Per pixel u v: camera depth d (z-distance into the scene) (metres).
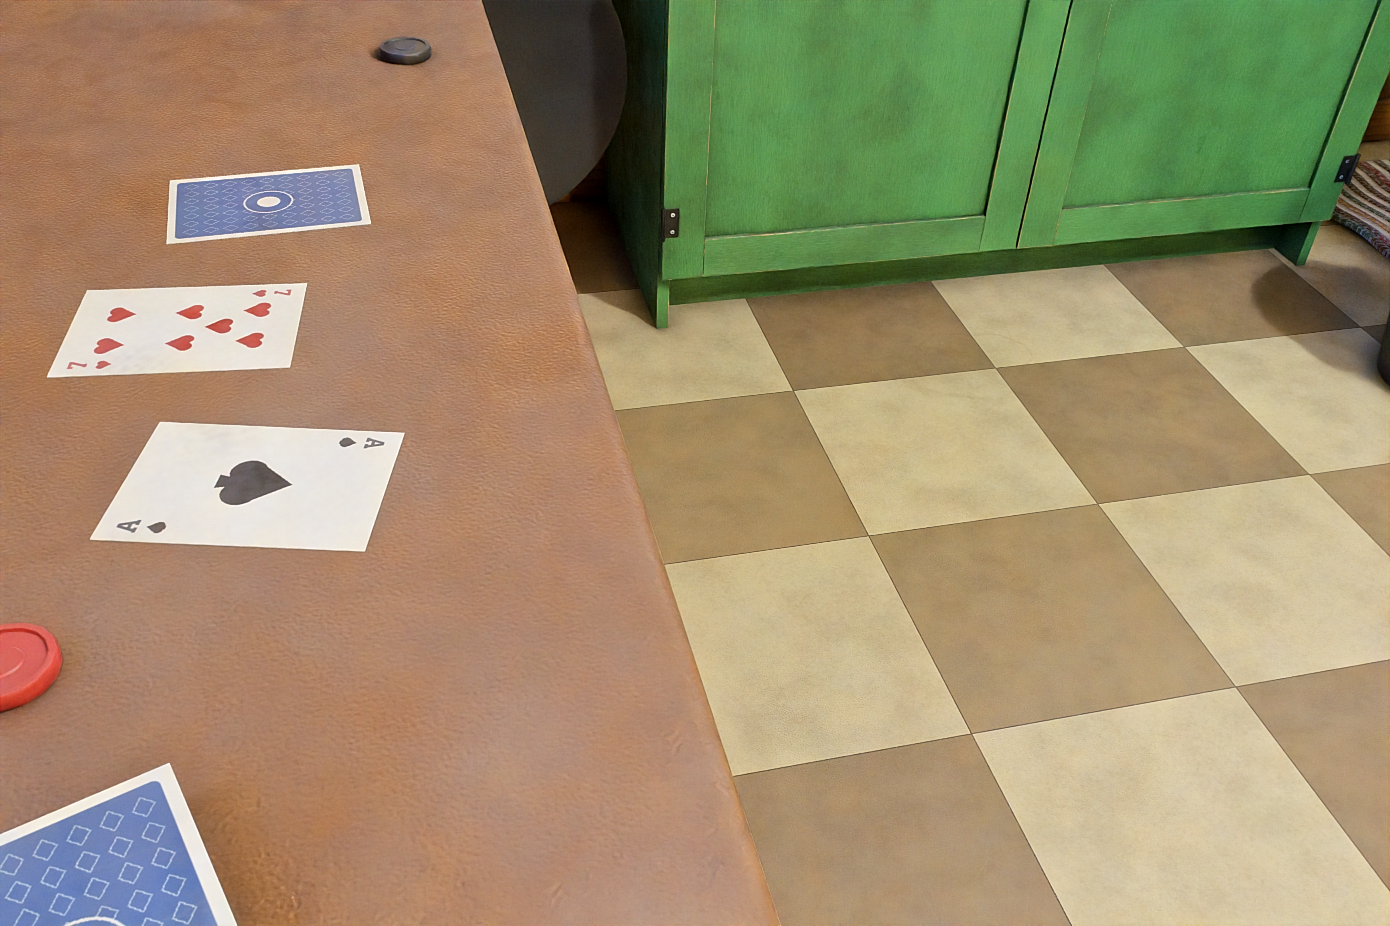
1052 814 1.200
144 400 0.463
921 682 1.324
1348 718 1.311
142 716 0.349
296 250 0.554
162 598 0.385
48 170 0.603
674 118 1.625
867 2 1.601
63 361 0.480
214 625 0.377
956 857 1.158
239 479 0.430
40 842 0.301
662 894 0.312
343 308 0.518
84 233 0.557
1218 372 1.815
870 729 1.271
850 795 1.207
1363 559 1.508
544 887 0.312
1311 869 1.165
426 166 0.624
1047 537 1.515
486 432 0.457
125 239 0.555
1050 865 1.156
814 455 1.621
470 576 0.398
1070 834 1.183
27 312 0.506
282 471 0.434
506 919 0.305
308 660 0.367
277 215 0.577
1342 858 1.176
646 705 0.360
